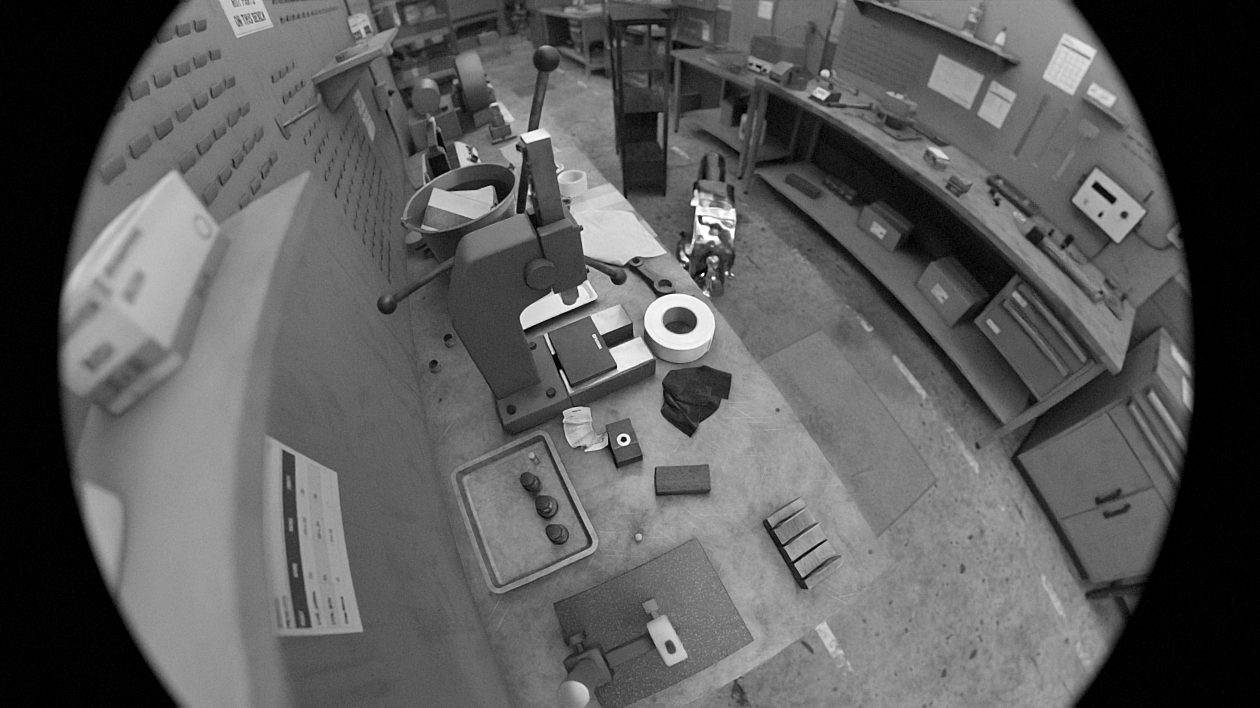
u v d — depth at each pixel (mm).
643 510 653
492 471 696
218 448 85
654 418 753
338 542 310
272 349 125
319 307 455
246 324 116
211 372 103
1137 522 681
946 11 1094
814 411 1652
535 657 510
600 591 528
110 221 118
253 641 59
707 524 633
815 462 682
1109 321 798
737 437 723
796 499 618
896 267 1933
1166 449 572
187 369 105
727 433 728
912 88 1546
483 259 457
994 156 1298
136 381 91
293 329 371
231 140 279
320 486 323
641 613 506
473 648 460
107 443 82
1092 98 674
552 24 4929
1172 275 624
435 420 763
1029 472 1261
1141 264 751
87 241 98
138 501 70
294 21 455
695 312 830
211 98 234
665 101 1988
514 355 634
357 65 579
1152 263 699
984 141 1312
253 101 326
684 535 625
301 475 298
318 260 485
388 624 315
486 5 5156
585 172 1279
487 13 5341
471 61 1496
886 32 1476
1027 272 970
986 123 1252
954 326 1679
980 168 1382
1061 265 940
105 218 113
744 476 678
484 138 1533
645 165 2382
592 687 296
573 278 551
